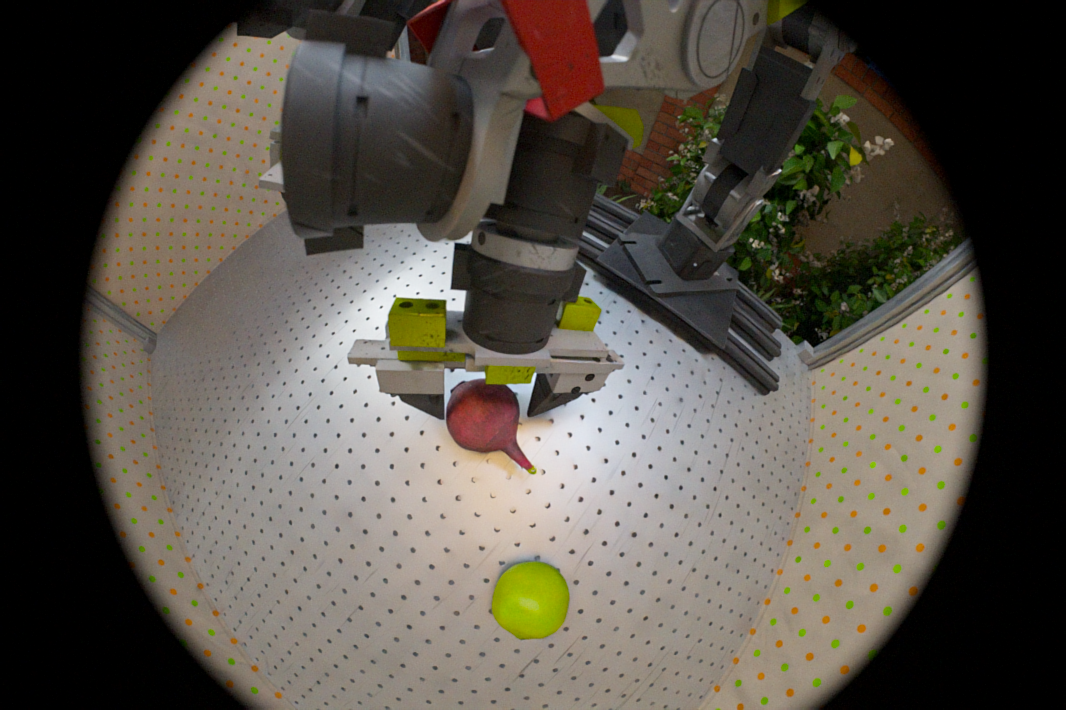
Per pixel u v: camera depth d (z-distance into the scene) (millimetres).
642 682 136
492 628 168
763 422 293
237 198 294
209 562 117
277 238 371
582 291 357
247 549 148
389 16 61
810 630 91
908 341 142
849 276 851
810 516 202
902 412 128
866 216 743
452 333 142
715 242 267
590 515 229
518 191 89
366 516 203
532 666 149
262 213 372
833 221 969
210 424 200
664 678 137
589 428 271
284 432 223
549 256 107
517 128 60
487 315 126
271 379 248
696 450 268
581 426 271
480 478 237
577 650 160
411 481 227
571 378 177
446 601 176
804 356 353
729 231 240
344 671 111
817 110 312
